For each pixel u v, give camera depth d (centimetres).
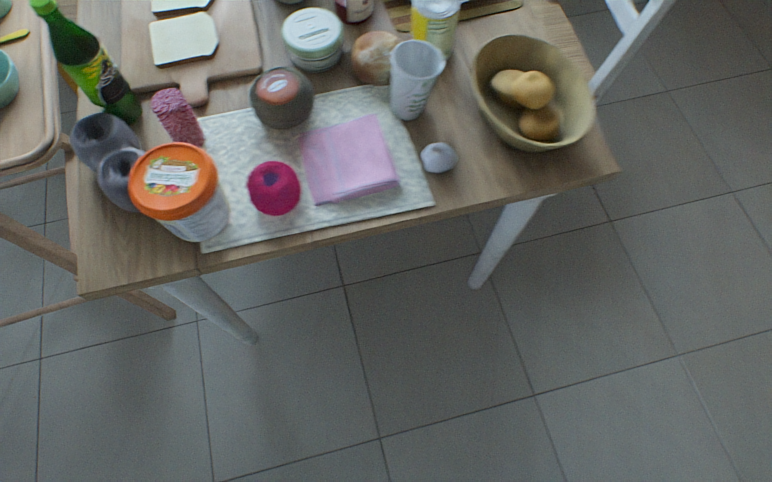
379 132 76.2
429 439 128.3
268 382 134.2
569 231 154.0
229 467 125.3
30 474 124.4
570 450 127.3
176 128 70.3
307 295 144.7
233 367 135.9
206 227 66.4
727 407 132.0
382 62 77.9
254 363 136.3
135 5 88.0
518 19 89.1
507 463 126.0
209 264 68.8
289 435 128.6
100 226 71.2
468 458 126.4
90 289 67.2
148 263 68.9
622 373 135.6
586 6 195.6
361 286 145.9
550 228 154.2
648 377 135.2
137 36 84.8
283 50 85.7
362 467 125.4
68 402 131.8
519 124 76.9
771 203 158.4
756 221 155.6
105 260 69.0
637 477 124.8
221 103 80.8
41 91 80.0
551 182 74.7
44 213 155.7
